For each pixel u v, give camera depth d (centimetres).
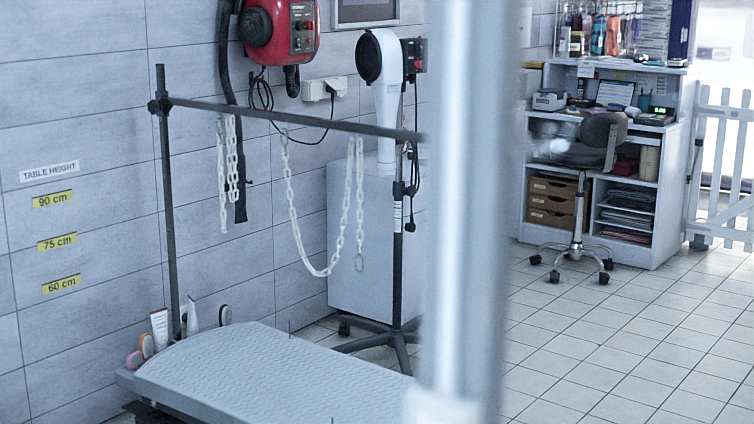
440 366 93.7
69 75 274.8
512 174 88.1
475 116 85.3
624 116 431.7
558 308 419.1
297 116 250.3
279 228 369.7
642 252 474.0
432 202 91.0
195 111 320.3
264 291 369.1
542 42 535.7
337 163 385.3
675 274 466.1
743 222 562.5
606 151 430.8
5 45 255.2
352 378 283.2
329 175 386.8
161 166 312.0
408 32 419.7
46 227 277.9
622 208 477.7
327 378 282.8
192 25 311.7
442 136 88.3
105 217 296.1
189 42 312.0
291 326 387.9
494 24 81.7
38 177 272.2
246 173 347.7
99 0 278.6
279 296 377.6
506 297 92.0
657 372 352.8
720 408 323.4
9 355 274.9
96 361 303.7
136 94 297.3
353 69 390.7
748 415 318.1
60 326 288.9
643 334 389.6
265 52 321.8
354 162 387.5
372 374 286.1
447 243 89.4
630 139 458.7
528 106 500.8
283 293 379.4
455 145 86.1
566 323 401.5
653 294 437.4
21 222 270.3
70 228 285.4
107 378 309.0
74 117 279.1
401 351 341.1
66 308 289.6
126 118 295.8
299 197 376.6
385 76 314.9
